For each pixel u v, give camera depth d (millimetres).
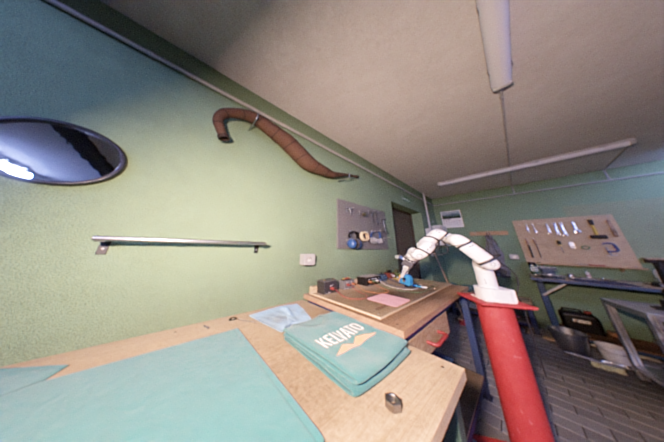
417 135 1528
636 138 1504
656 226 1769
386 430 293
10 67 535
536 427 674
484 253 860
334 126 1437
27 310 461
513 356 755
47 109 562
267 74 1014
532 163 1901
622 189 1958
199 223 765
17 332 446
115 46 717
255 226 930
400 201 2356
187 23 788
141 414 308
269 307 867
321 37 829
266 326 662
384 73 993
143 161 689
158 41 830
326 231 1277
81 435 272
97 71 663
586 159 1859
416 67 956
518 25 769
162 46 836
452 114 1282
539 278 1842
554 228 2232
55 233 518
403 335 581
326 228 1285
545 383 1231
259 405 330
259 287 869
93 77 652
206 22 783
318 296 961
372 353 474
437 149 1735
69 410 312
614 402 1087
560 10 718
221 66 974
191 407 323
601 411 1024
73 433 275
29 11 586
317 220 1243
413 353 511
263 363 447
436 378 414
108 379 385
